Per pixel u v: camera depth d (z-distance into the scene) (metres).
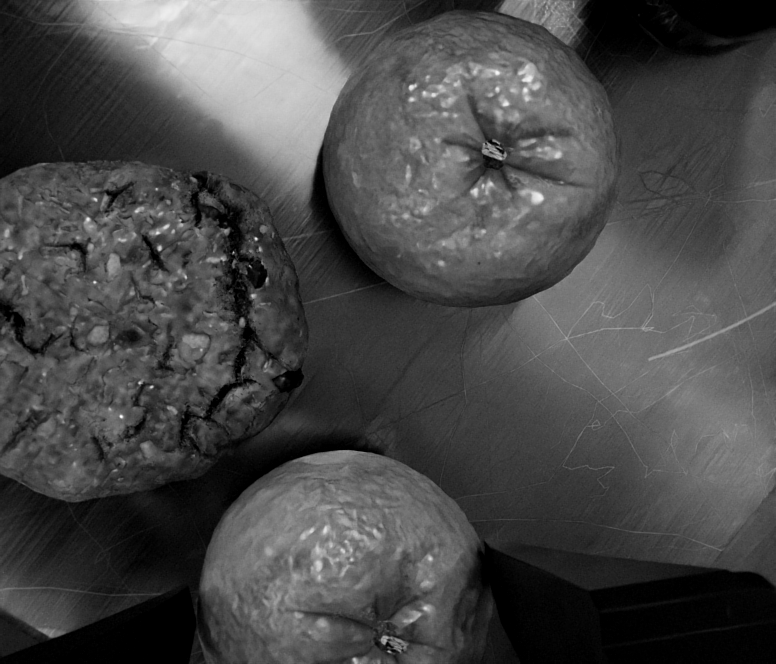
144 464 0.210
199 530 0.232
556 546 0.258
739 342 0.268
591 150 0.190
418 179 0.187
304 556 0.185
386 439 0.243
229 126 0.226
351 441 0.240
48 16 0.214
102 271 0.203
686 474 0.267
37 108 0.215
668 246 0.260
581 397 0.256
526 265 0.194
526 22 0.199
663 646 0.131
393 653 0.188
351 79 0.202
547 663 0.168
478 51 0.187
